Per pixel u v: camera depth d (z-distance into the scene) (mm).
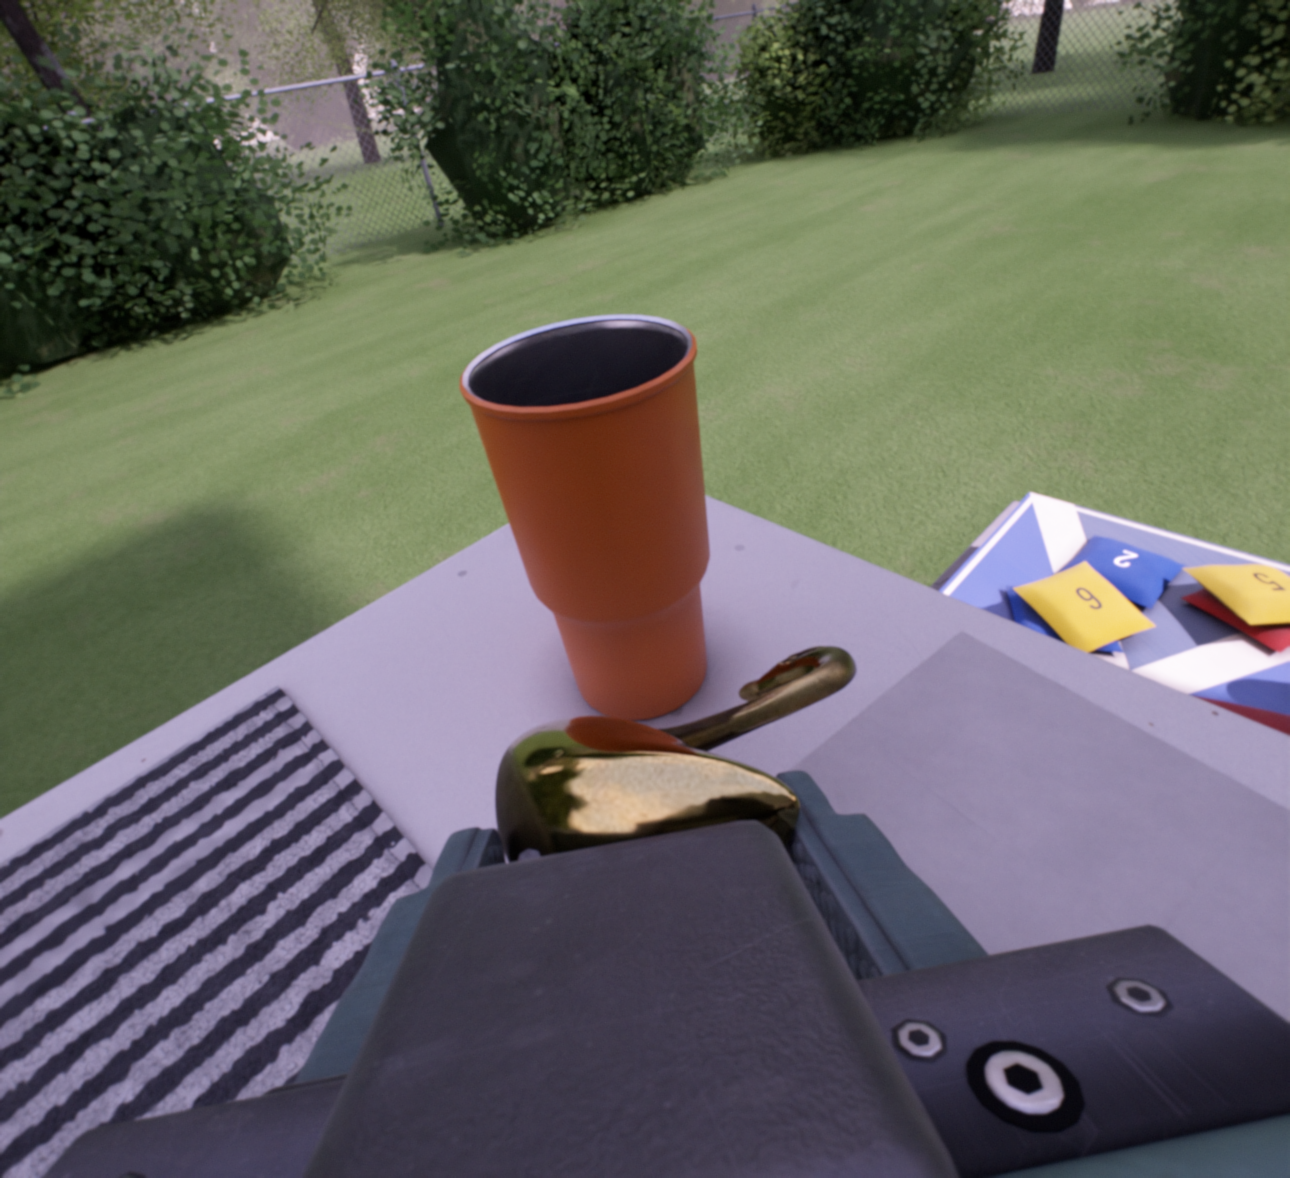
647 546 248
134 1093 222
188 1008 241
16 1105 225
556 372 280
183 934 264
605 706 319
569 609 269
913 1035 59
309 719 352
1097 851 244
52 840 308
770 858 53
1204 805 252
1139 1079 52
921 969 67
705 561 281
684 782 126
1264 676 964
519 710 336
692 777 126
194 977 250
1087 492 1716
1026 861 245
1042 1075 53
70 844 305
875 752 289
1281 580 1025
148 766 342
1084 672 307
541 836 138
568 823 134
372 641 394
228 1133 60
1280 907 222
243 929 262
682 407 229
